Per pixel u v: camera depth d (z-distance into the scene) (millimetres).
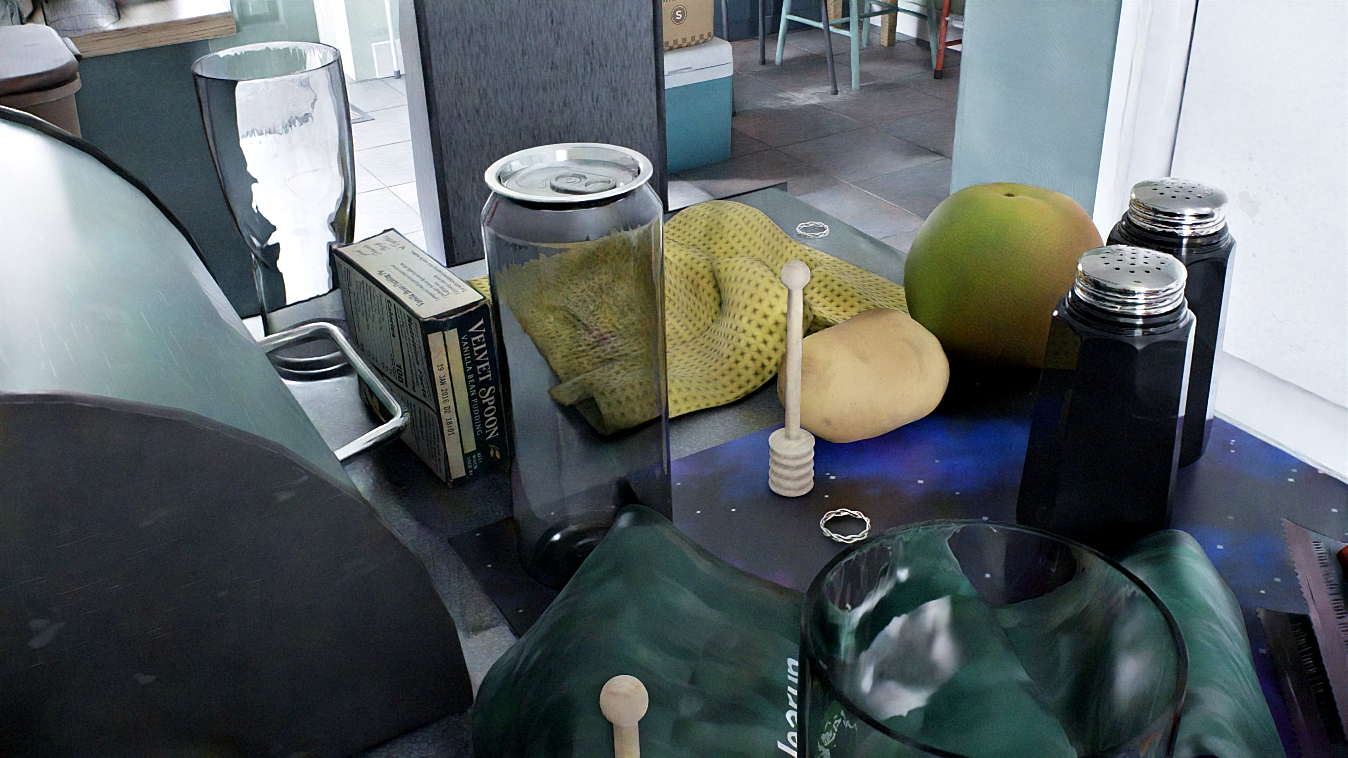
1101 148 2396
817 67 4464
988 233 620
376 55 4470
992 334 628
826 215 879
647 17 1869
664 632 451
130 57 1483
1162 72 2200
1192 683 404
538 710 421
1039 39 2455
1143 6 2180
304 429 468
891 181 3478
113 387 380
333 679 434
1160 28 2180
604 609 445
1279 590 513
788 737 441
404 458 624
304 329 630
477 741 442
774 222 870
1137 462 496
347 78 4521
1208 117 2165
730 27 4767
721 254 817
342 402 673
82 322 418
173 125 1538
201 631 400
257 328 753
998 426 627
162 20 1484
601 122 1921
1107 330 479
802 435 576
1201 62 2148
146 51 1489
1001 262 616
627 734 326
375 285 594
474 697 477
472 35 1804
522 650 453
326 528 408
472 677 487
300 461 396
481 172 1899
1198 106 2176
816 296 740
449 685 461
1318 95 1981
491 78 1840
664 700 429
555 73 1865
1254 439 610
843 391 590
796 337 548
